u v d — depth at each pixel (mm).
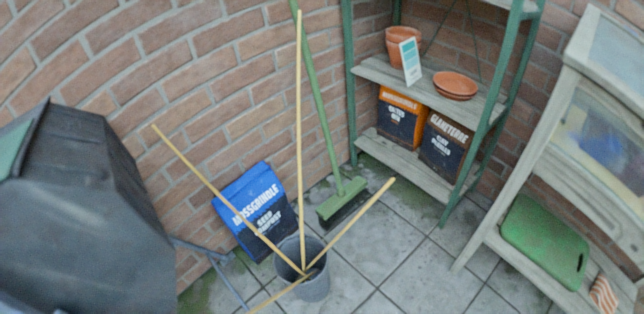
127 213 294
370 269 1027
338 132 1145
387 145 1148
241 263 1074
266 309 970
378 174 1271
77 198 223
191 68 543
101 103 418
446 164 953
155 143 600
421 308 931
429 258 1031
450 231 1086
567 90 308
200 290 1019
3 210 136
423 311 925
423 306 934
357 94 1062
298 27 551
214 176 825
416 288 972
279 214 966
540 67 599
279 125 889
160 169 658
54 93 307
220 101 672
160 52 456
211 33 514
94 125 357
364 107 1152
